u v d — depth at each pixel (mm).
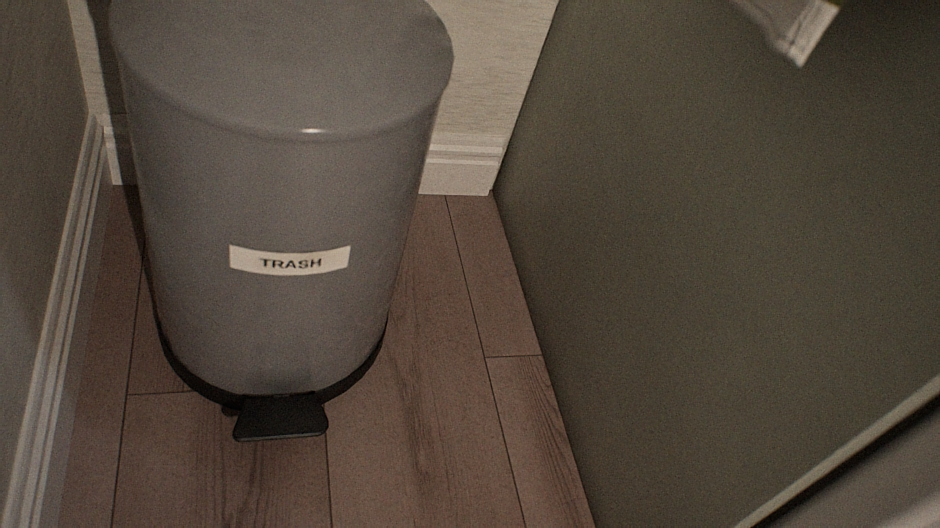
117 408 720
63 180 719
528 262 928
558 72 840
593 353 754
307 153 488
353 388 794
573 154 800
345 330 686
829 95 450
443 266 944
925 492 415
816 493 501
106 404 721
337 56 499
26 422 588
